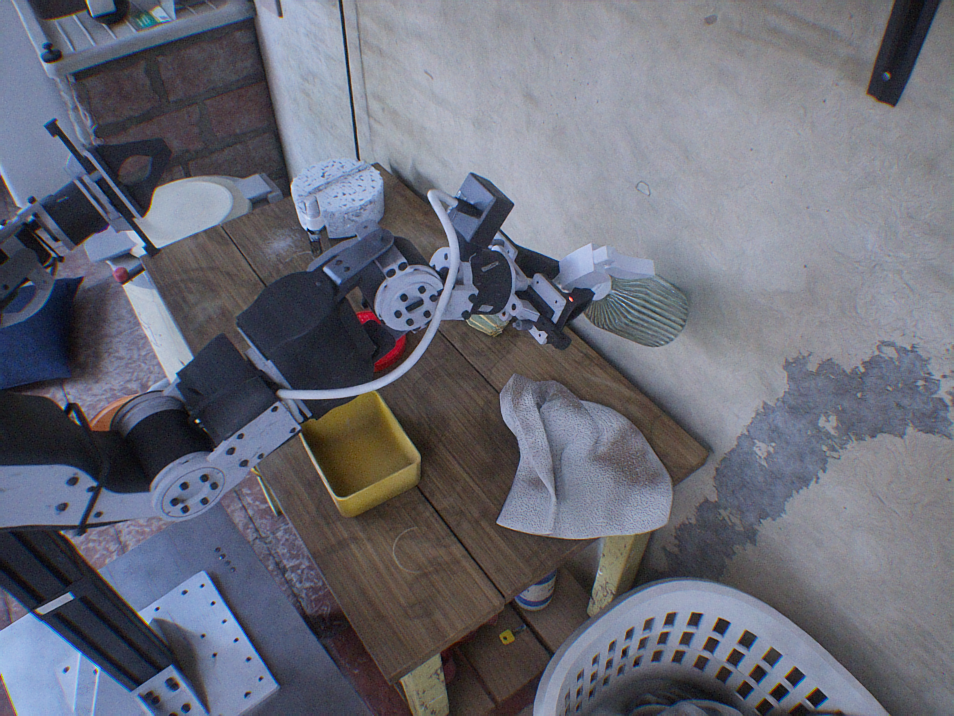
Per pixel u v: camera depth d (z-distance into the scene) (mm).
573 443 793
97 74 1413
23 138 2178
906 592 678
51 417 409
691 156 674
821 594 796
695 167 677
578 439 794
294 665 923
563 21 734
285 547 1564
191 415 483
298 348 485
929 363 552
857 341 605
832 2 484
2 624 1415
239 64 1592
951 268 500
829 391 658
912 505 628
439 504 785
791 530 794
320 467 760
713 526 927
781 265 642
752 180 626
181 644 929
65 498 406
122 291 2163
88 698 851
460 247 554
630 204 782
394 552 745
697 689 919
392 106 1164
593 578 1352
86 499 419
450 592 714
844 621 780
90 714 850
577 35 727
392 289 512
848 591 753
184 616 957
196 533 1059
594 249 611
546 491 781
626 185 773
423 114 1088
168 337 1428
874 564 702
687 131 664
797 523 780
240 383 476
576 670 747
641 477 794
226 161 1726
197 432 493
